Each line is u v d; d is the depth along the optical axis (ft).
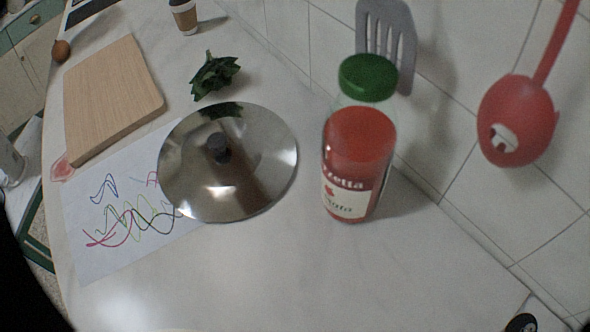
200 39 2.223
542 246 0.857
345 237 1.217
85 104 1.642
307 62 1.745
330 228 1.246
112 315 0.825
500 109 0.570
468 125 0.991
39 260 1.521
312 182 1.405
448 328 0.899
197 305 0.957
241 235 1.206
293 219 1.272
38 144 1.990
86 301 0.828
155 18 2.518
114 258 1.031
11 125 4.392
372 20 0.883
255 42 2.176
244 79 1.894
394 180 1.414
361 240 1.207
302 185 1.393
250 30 2.255
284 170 1.412
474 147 1.007
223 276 1.066
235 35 2.247
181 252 1.118
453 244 1.172
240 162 1.399
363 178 0.959
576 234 0.702
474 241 1.172
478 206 1.103
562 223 0.752
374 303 1.008
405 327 0.924
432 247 1.170
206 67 1.742
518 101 0.529
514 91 0.537
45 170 1.298
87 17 2.836
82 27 2.568
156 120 1.643
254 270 1.098
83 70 1.910
